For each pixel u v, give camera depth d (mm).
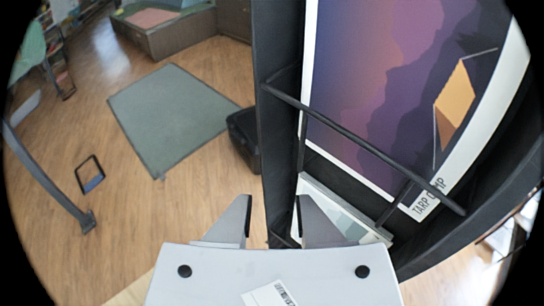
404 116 102
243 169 1610
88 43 3707
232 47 2794
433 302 927
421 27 73
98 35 3945
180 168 1615
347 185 186
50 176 1514
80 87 2477
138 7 3361
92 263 1086
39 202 1318
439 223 112
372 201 174
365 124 123
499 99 60
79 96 2328
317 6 102
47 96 2466
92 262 1091
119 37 3550
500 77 56
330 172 194
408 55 84
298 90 168
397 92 98
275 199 247
